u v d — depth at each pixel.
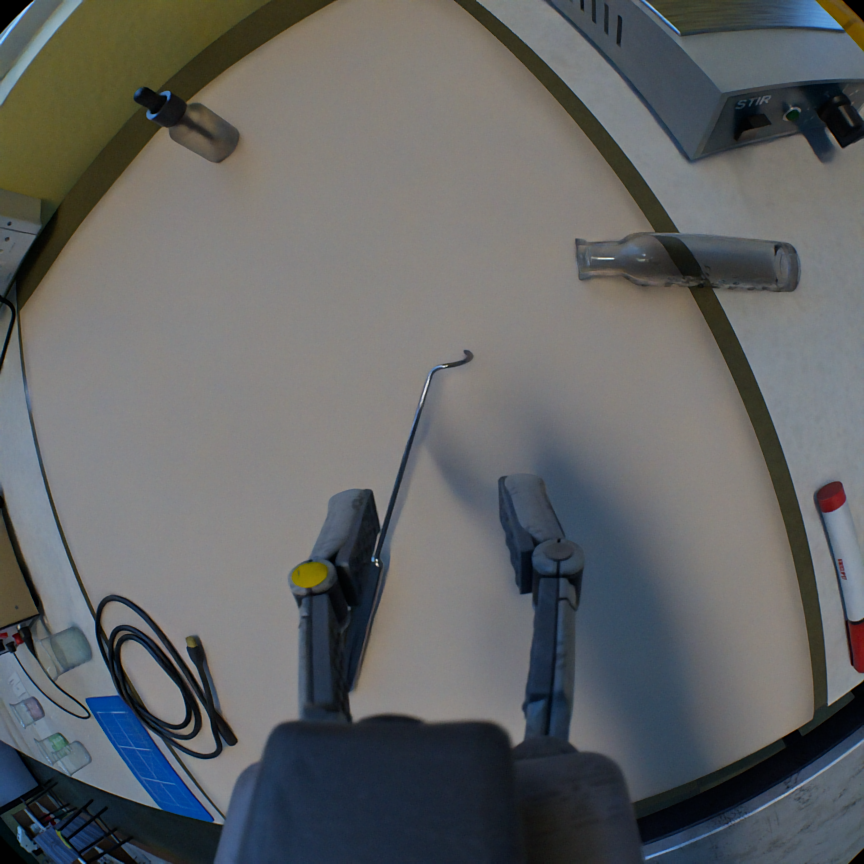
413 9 0.218
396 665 0.249
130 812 1.754
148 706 0.327
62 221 0.325
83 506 0.323
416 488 0.238
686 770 0.204
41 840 1.477
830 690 0.176
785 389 0.184
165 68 0.265
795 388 0.182
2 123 0.177
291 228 0.247
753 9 0.099
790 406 0.184
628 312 0.205
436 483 0.235
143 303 0.285
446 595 0.237
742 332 0.189
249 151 0.254
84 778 0.443
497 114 0.212
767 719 0.188
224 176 0.260
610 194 0.202
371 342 0.239
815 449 0.180
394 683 0.250
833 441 0.177
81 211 0.313
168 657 0.305
